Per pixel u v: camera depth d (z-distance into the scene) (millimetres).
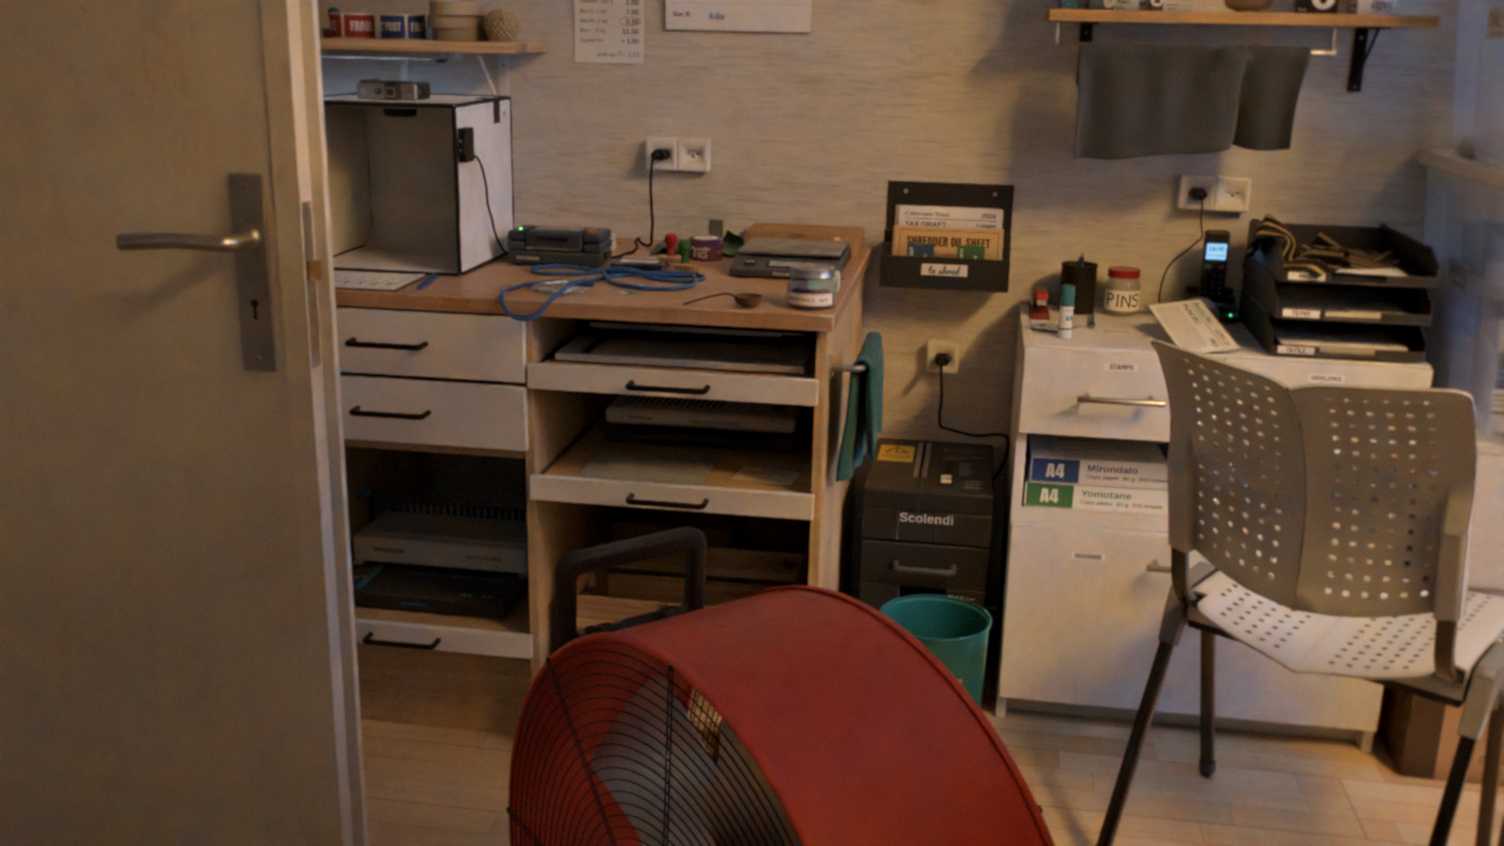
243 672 1708
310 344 1578
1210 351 2496
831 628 1319
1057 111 2828
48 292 1615
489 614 2600
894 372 3026
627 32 2925
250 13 1487
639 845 1684
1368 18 2506
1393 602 1958
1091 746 2649
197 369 1609
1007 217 2897
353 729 1735
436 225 2831
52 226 1592
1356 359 2481
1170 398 2071
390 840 2304
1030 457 2701
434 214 2827
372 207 2845
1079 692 2692
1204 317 2611
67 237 1592
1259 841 2349
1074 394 2541
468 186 2550
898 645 1304
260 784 1747
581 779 1623
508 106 2735
